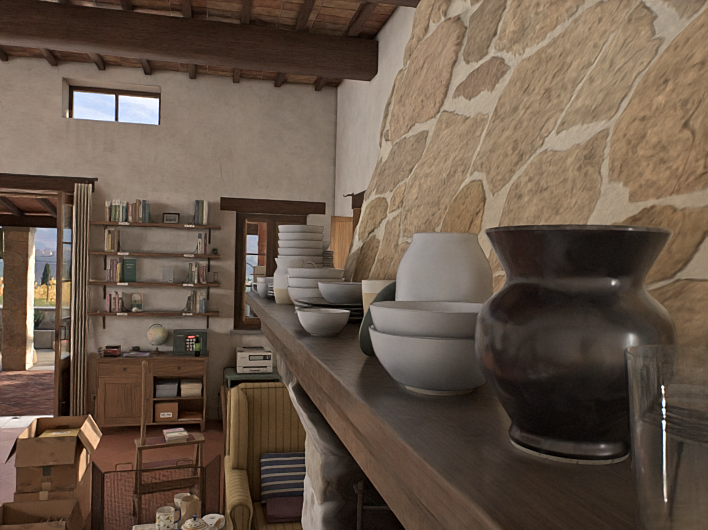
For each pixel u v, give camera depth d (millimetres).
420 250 707
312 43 5104
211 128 6598
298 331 1063
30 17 4576
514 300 394
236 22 5116
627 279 379
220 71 6469
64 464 3717
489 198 1123
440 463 379
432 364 543
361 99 5800
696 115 654
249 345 6745
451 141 1393
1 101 6096
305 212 6863
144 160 6437
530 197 963
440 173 1406
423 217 1437
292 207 6825
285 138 6795
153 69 6441
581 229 361
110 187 6361
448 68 1508
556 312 368
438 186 1397
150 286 6478
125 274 6325
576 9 982
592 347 356
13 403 7185
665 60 719
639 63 779
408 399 554
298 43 5076
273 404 3606
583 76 912
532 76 1083
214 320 6647
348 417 592
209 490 4646
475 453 400
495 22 1286
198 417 6242
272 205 6770
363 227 1986
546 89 1010
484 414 505
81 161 6287
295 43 5070
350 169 6194
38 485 3678
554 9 1043
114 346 6118
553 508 312
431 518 405
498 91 1226
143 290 6461
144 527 2760
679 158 669
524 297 390
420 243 714
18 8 4556
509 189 1038
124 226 6402
